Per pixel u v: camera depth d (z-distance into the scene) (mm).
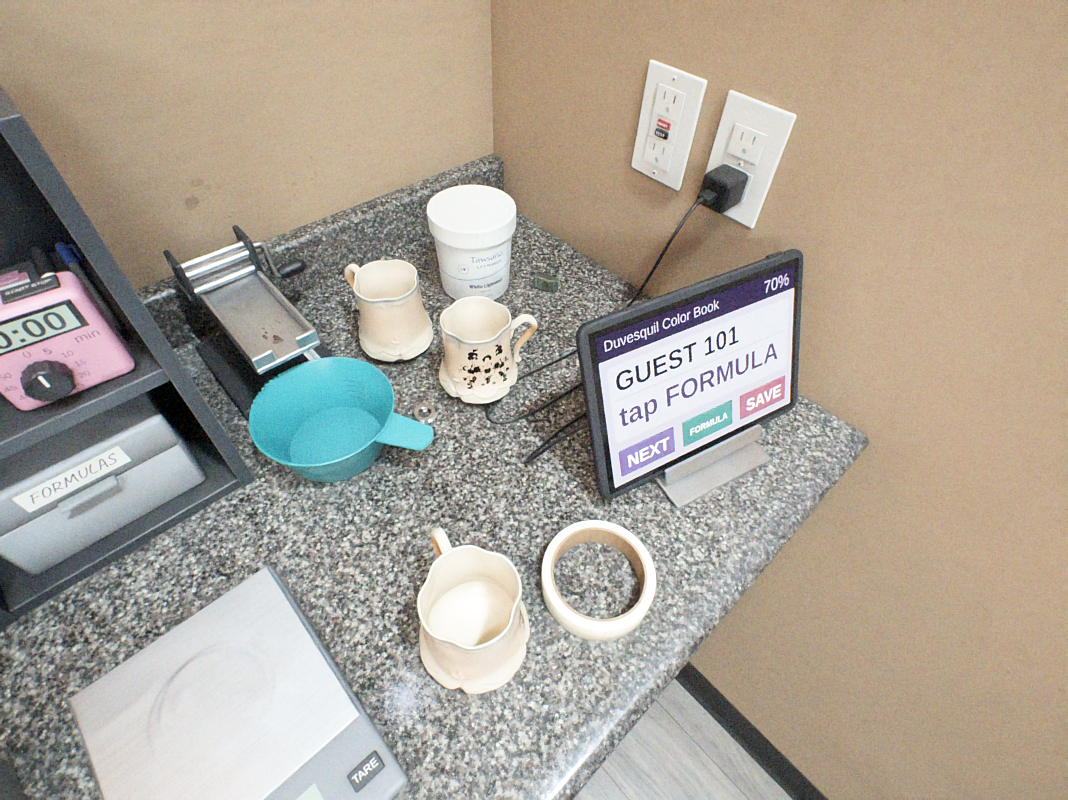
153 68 497
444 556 389
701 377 511
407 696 414
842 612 761
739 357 525
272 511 508
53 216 471
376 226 730
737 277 491
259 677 400
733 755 1174
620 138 641
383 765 370
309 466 475
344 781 365
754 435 559
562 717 409
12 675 412
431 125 728
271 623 425
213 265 555
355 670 424
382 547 490
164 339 388
